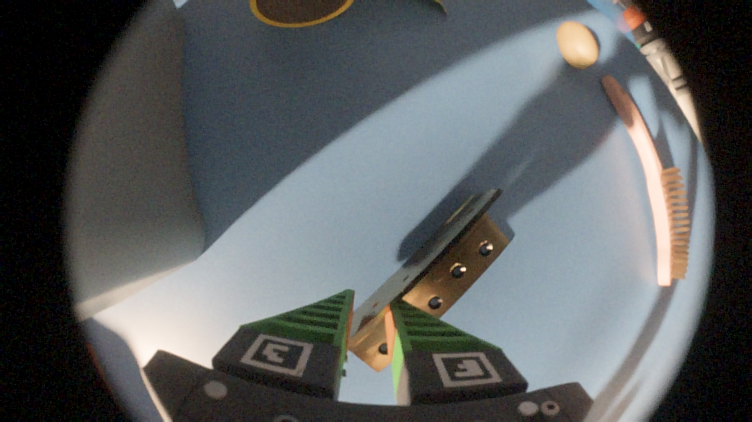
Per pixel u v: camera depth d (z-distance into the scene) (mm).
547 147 179
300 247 164
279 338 76
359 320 136
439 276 168
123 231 66
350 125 166
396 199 169
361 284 167
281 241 163
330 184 165
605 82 180
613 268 188
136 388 141
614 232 188
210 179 157
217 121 157
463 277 170
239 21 156
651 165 166
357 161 167
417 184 170
